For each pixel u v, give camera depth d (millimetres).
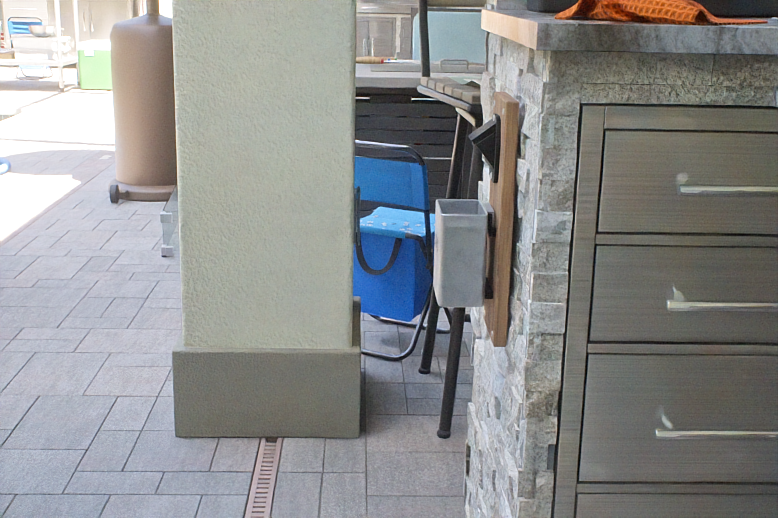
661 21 1151
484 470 1664
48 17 10373
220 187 2063
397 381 2517
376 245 2664
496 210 1370
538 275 1208
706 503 1291
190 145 2038
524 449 1272
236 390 2157
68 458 2079
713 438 1216
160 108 4383
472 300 1374
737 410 1259
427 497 1955
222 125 2030
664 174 1178
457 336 2172
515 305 1355
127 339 2764
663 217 1191
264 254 2102
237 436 2186
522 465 1281
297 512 1889
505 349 1479
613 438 1263
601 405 1251
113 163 5333
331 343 2157
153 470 2036
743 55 1154
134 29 4306
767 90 1168
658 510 1292
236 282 2116
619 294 1214
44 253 3592
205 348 2144
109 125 6673
